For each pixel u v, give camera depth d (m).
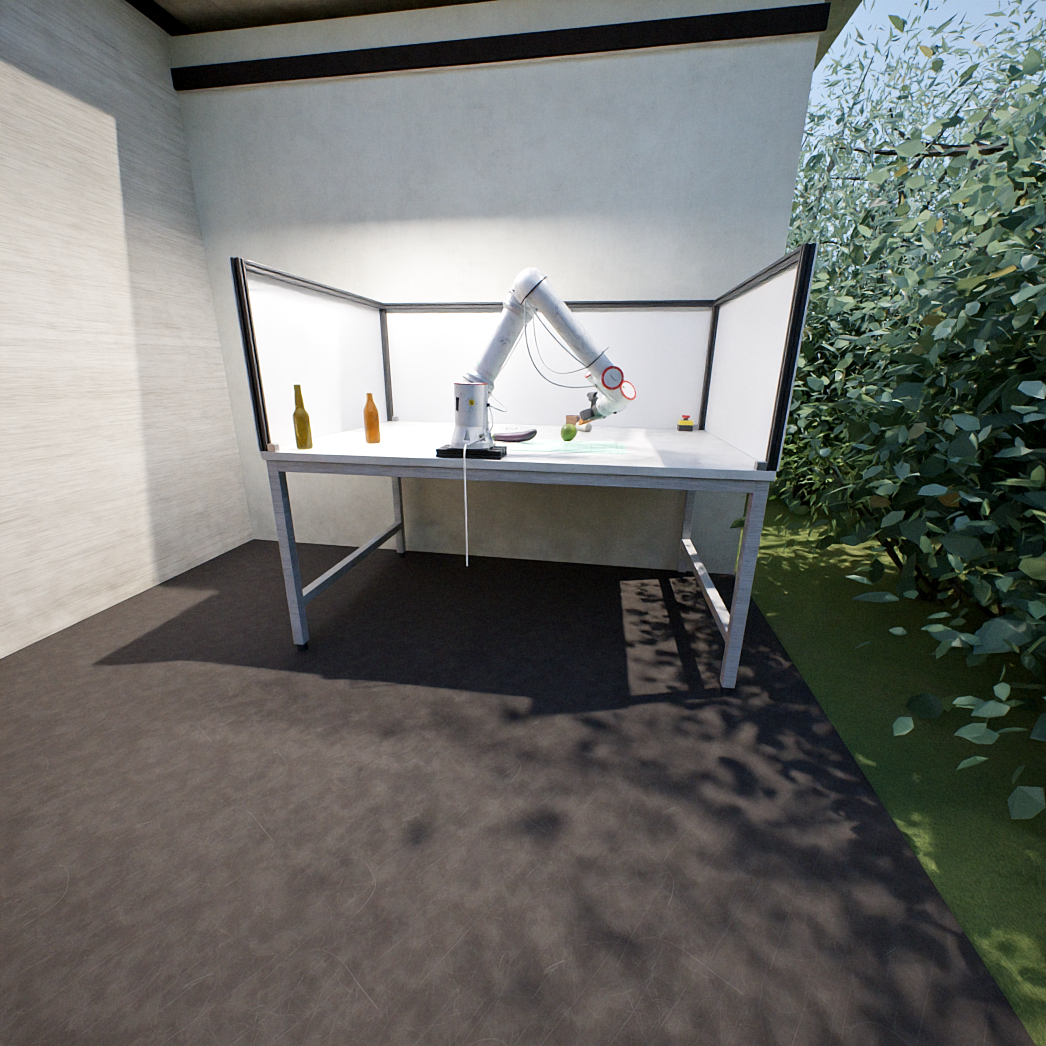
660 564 2.887
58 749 1.486
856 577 1.342
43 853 1.169
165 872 1.129
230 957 0.968
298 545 3.213
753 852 1.191
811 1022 0.881
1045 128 1.963
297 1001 0.902
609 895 1.090
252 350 1.643
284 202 2.630
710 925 1.033
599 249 2.444
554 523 2.922
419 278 2.631
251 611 2.338
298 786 1.364
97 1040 0.846
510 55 2.246
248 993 0.912
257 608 2.368
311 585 2.080
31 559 2.026
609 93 2.244
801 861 1.171
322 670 1.889
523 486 2.885
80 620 2.234
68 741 1.518
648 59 2.183
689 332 2.441
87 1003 0.895
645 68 2.194
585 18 2.177
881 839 1.228
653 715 1.662
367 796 1.335
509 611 2.367
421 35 2.299
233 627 2.193
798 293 1.348
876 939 1.011
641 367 2.525
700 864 1.161
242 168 2.614
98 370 2.245
